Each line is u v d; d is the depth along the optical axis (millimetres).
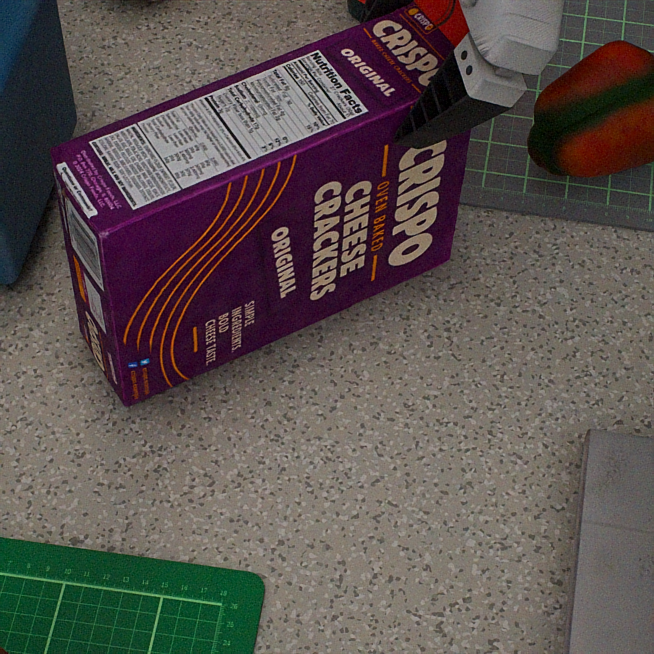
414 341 832
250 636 723
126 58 961
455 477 781
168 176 689
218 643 721
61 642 720
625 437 779
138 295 716
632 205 890
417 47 743
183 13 986
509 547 757
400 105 718
